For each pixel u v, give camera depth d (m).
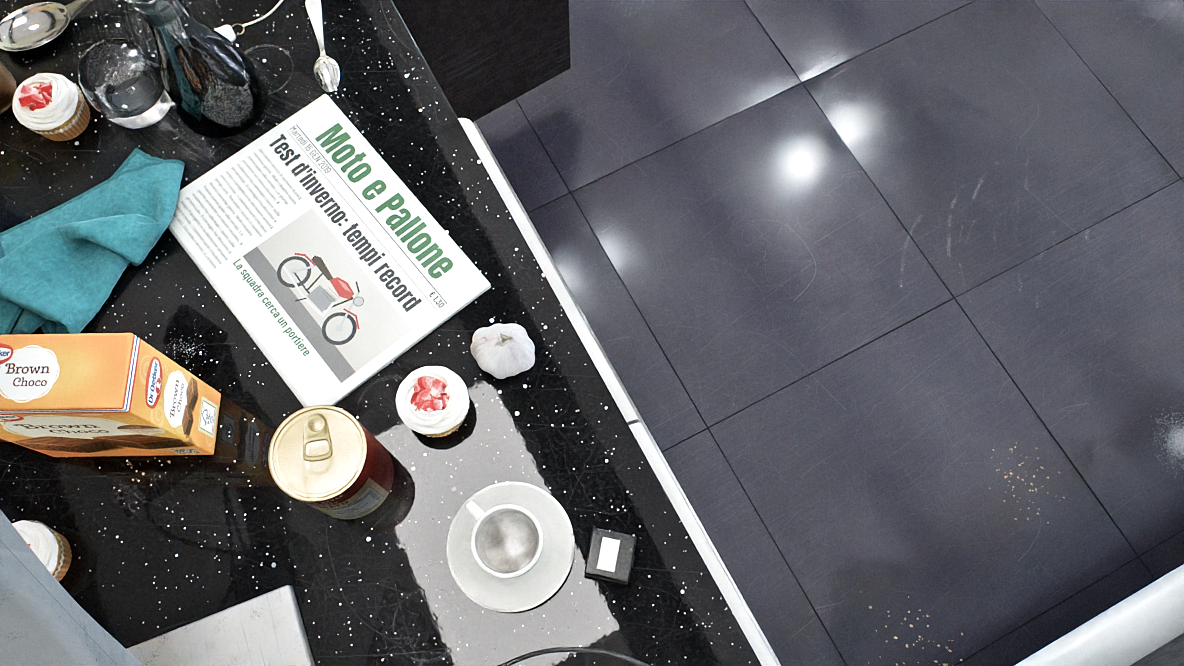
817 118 2.035
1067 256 1.923
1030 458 1.786
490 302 0.901
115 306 0.901
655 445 0.917
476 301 0.901
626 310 1.890
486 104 1.903
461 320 0.895
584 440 0.855
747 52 2.092
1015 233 1.941
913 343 1.863
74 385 0.687
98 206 0.923
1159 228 1.943
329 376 0.870
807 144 2.014
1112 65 2.075
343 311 0.892
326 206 0.928
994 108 2.040
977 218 1.953
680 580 0.814
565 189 1.981
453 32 1.648
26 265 0.894
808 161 2.000
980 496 1.763
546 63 1.903
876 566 1.721
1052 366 1.846
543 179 1.989
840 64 2.081
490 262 0.915
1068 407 1.818
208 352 0.886
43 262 0.898
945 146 2.010
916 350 1.858
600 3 2.138
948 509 1.755
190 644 0.785
